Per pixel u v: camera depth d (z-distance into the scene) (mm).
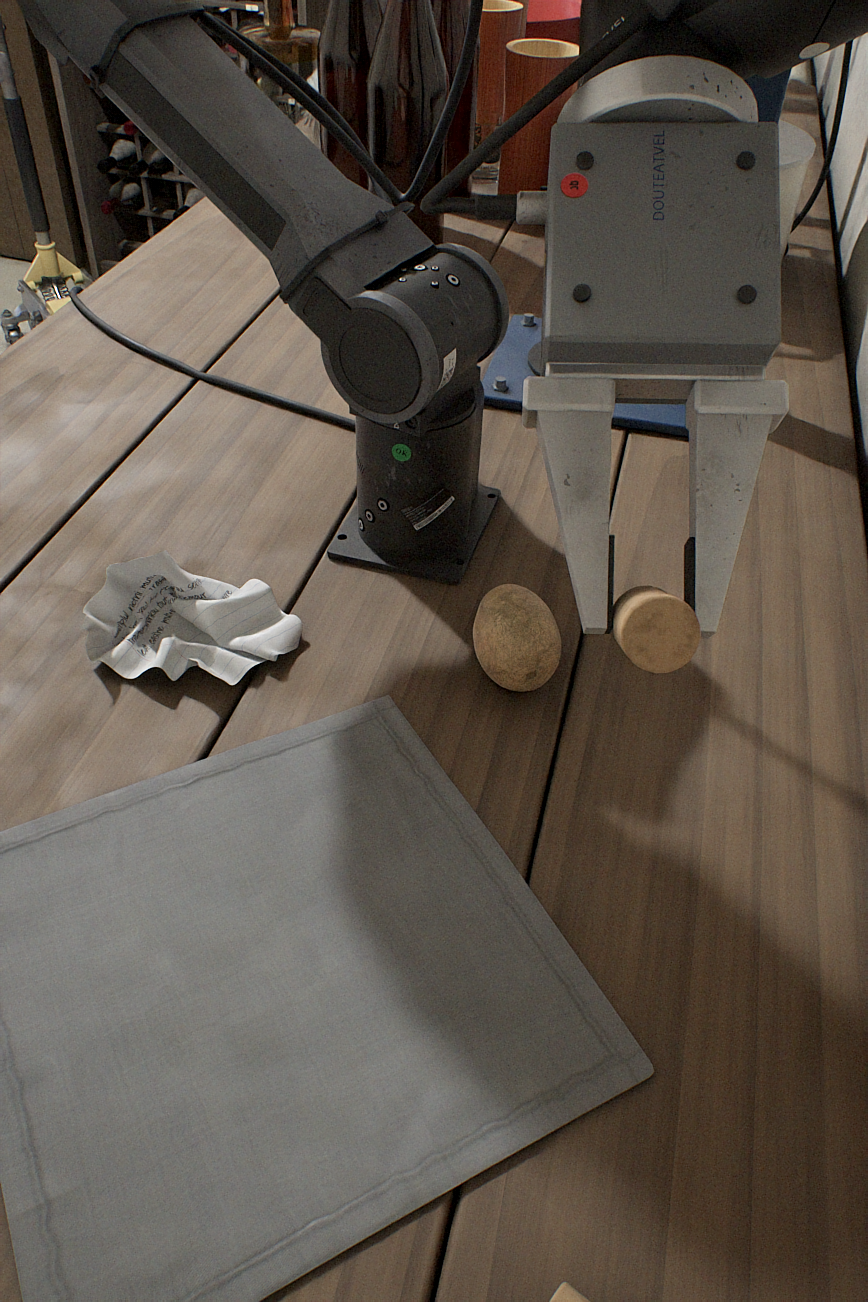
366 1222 309
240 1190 314
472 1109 335
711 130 333
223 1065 343
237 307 801
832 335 801
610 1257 306
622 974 377
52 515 582
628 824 429
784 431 685
